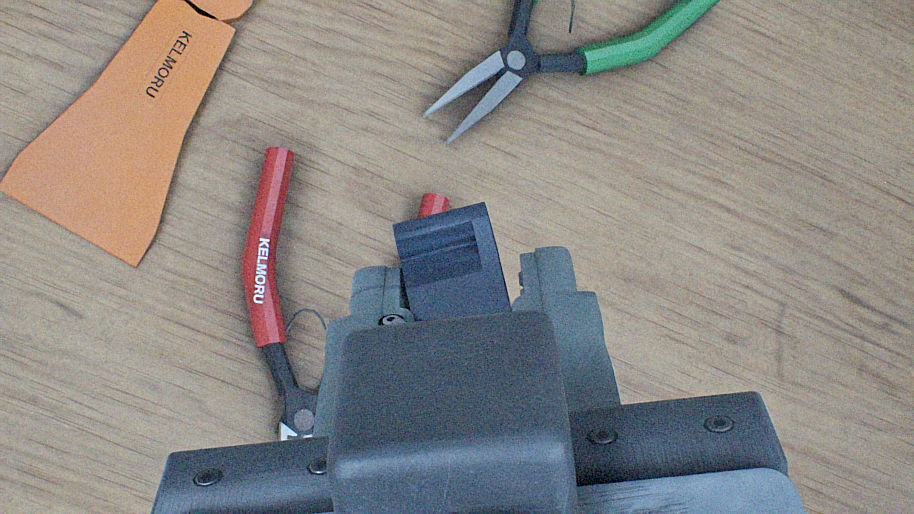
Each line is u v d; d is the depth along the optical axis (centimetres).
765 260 62.4
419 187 58.2
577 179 60.5
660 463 20.3
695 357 60.4
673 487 19.6
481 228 28.6
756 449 20.3
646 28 61.9
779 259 62.6
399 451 17.6
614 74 62.1
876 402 62.6
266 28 57.7
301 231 56.3
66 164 53.8
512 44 59.8
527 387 18.5
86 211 53.6
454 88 58.7
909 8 67.8
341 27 58.7
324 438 21.9
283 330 54.1
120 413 52.7
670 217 61.4
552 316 26.4
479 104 58.9
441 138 59.0
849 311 63.1
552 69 60.3
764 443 20.4
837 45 66.0
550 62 60.2
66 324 52.8
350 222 57.0
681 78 63.1
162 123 55.0
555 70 60.4
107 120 54.5
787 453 60.7
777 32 65.2
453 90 58.7
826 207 64.0
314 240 56.4
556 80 61.2
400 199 57.9
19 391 51.8
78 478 51.7
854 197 64.5
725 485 19.5
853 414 62.1
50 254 53.2
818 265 63.2
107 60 55.4
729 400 21.5
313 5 58.5
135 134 54.7
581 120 61.1
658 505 19.3
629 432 21.1
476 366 19.1
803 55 65.3
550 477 17.6
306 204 56.6
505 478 17.6
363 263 56.8
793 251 62.9
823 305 62.8
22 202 53.2
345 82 58.2
